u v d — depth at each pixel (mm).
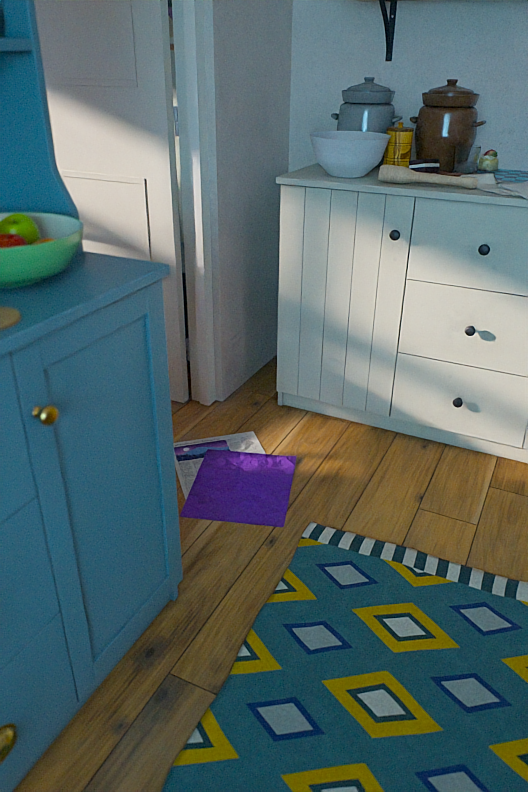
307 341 2351
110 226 2344
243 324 2600
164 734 1316
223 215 2264
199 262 2278
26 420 987
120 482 1274
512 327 2002
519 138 2251
